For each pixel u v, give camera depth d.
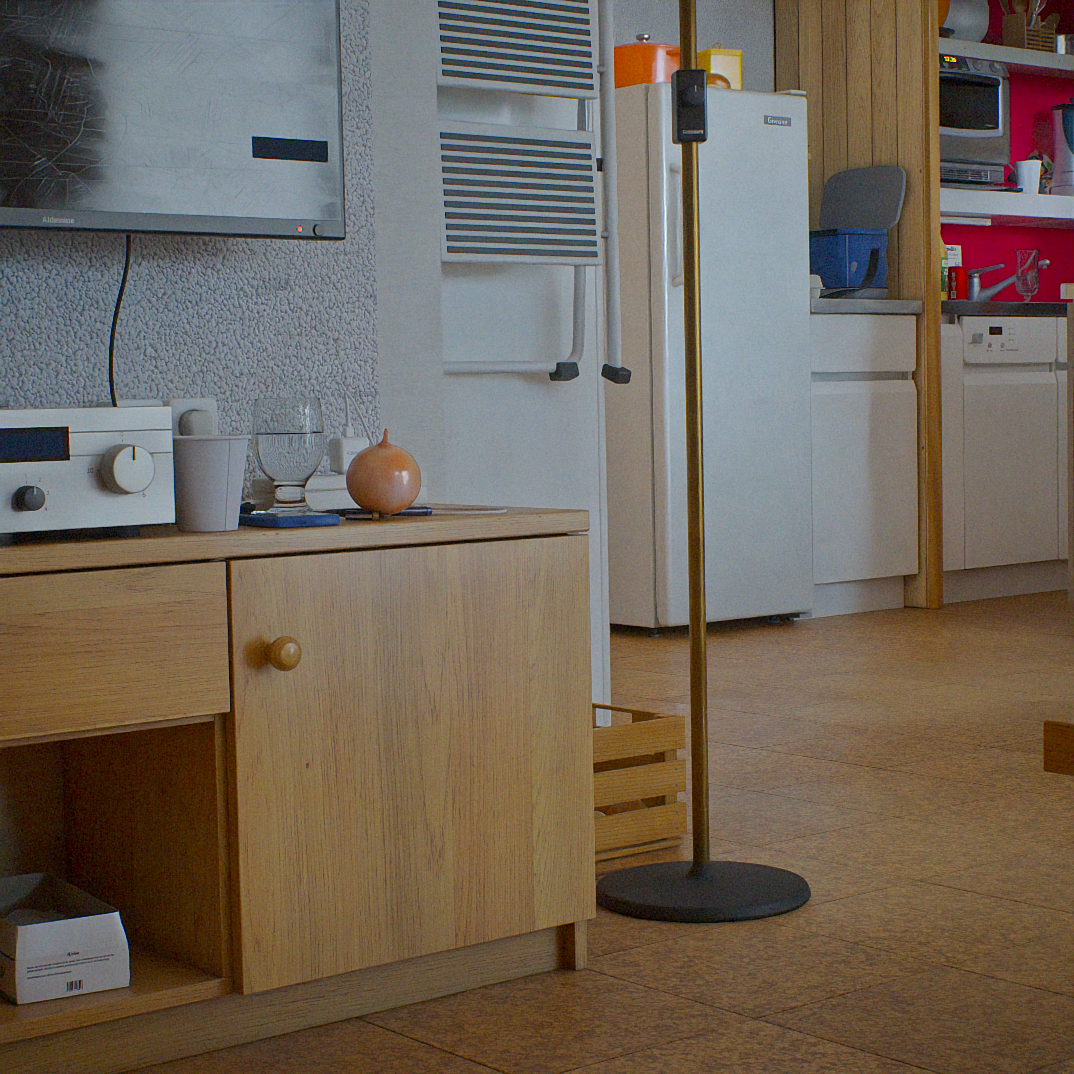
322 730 2.178
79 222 2.274
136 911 2.269
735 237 5.731
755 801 3.414
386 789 2.231
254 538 2.118
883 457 6.210
